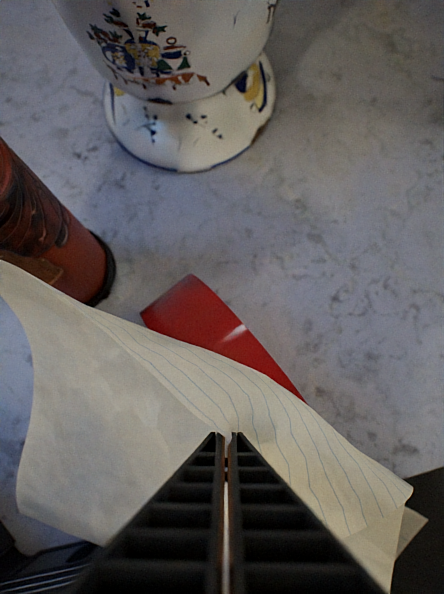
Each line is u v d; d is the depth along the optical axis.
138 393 0.208
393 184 0.344
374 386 0.309
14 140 0.377
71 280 0.274
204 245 0.343
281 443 0.152
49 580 0.231
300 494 0.151
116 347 0.208
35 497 0.247
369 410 0.305
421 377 0.308
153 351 0.147
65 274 0.264
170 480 0.105
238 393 0.145
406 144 0.351
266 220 0.344
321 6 0.388
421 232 0.333
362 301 0.324
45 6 0.410
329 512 0.150
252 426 0.149
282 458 0.152
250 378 0.154
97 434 0.229
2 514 0.306
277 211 0.345
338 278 0.329
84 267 0.279
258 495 0.102
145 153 0.350
